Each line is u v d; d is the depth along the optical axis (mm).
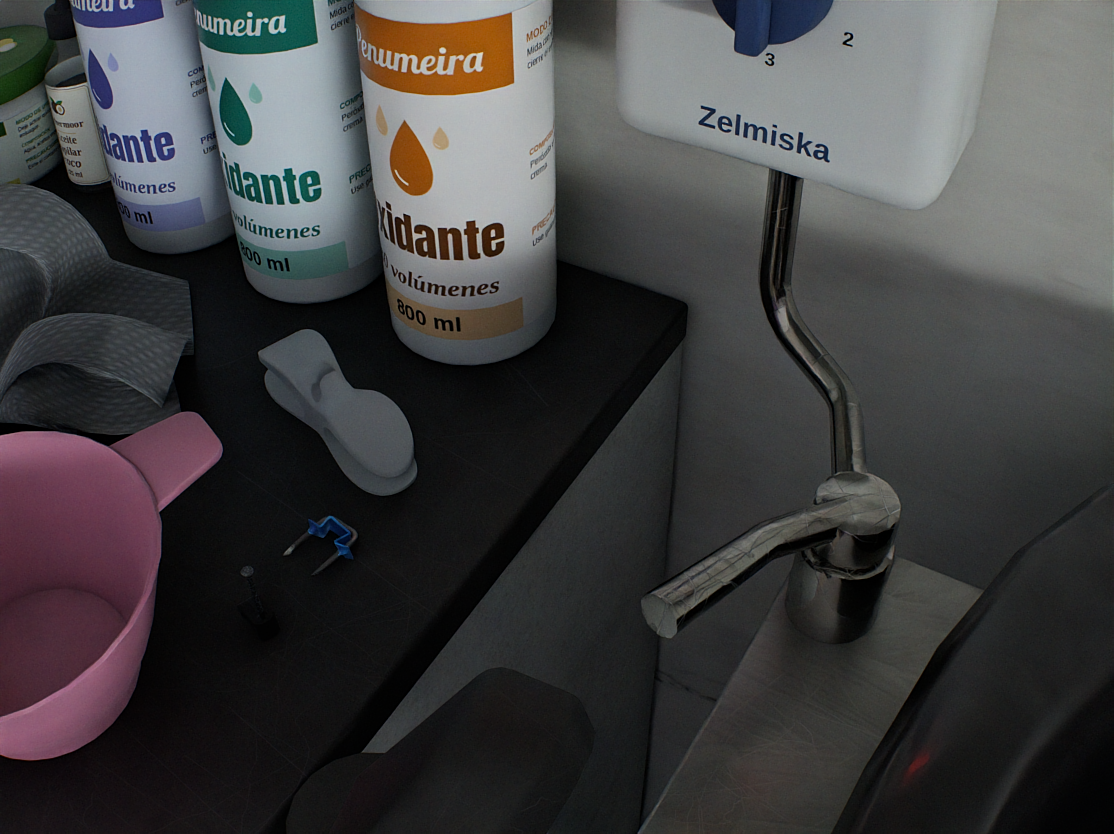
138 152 536
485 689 176
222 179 567
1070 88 392
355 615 417
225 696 390
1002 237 449
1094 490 501
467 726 166
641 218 545
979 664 310
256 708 387
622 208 547
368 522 450
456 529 447
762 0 332
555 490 477
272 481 466
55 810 352
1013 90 406
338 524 440
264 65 456
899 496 570
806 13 337
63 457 396
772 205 440
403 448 455
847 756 356
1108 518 349
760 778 351
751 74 380
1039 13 380
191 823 352
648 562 652
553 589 524
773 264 457
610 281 560
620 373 512
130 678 360
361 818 165
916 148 365
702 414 607
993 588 341
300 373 479
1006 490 530
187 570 431
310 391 475
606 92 508
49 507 406
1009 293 464
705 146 412
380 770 176
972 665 310
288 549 435
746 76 381
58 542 411
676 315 542
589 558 554
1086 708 306
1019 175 427
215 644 406
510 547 455
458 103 421
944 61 341
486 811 157
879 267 492
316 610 418
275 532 446
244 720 383
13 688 382
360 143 505
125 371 470
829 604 374
